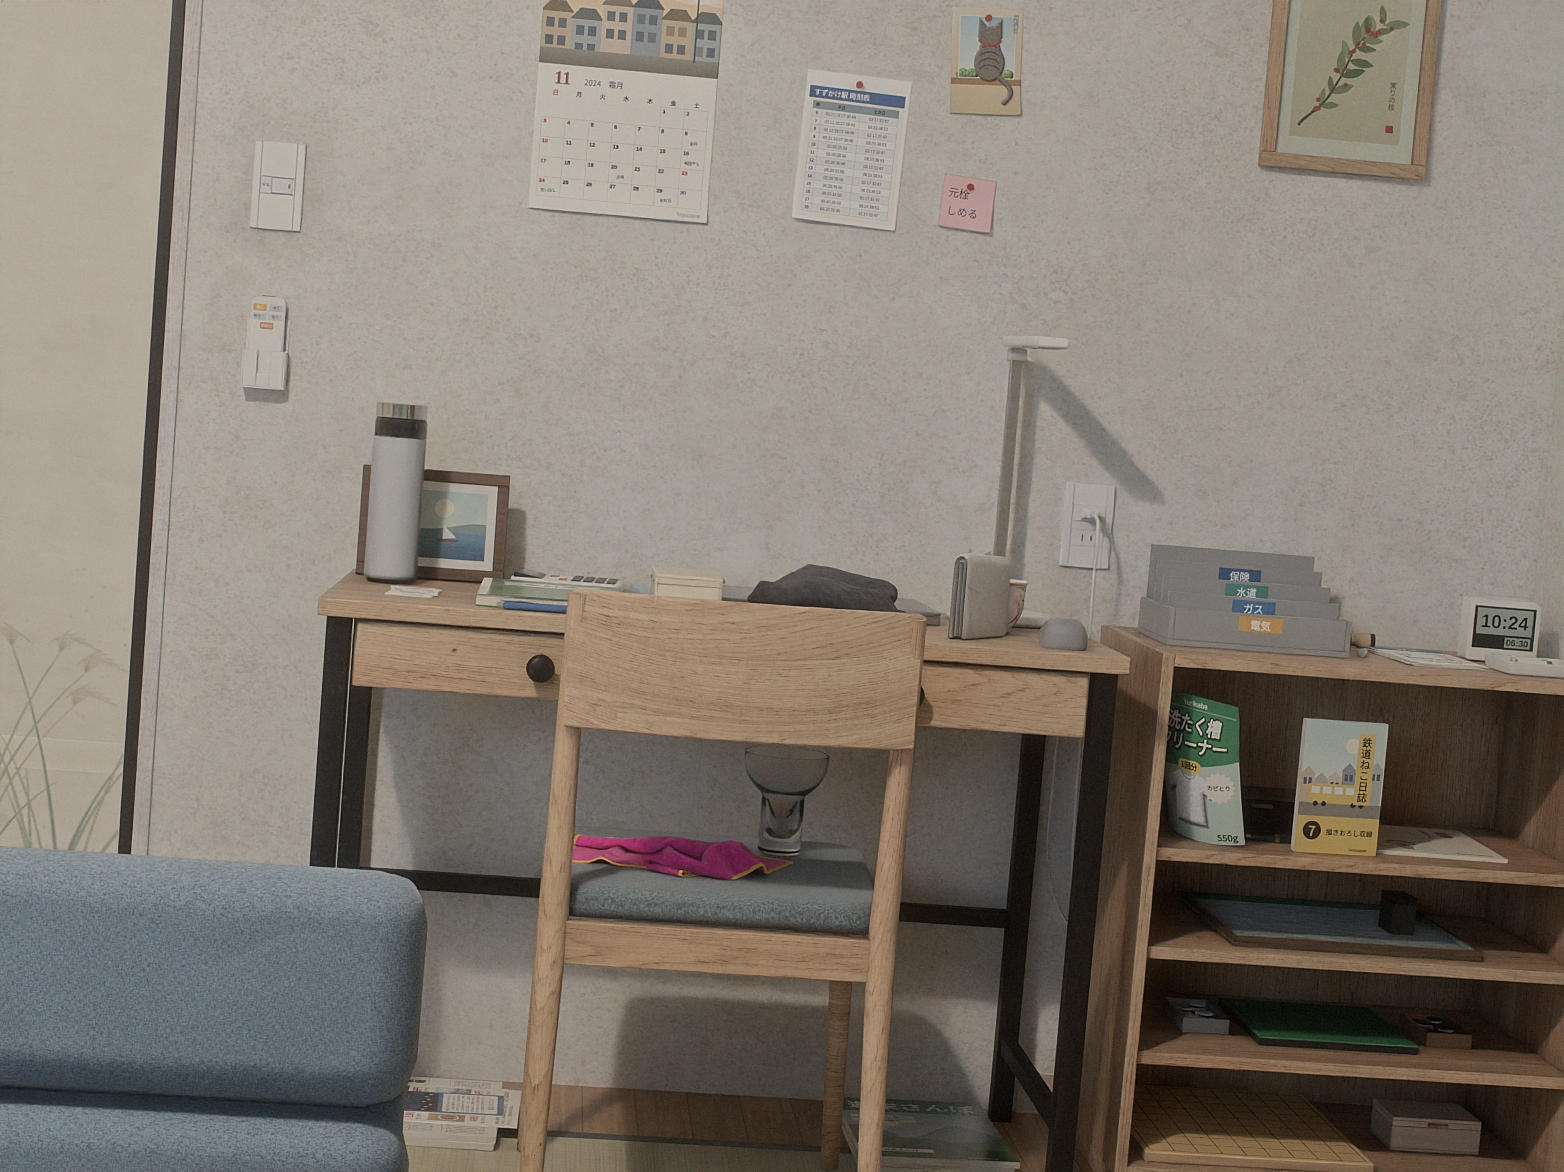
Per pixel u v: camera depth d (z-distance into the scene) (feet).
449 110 11.753
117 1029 5.943
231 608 11.853
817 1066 12.245
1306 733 11.146
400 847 12.003
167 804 11.901
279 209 11.704
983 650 10.449
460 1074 12.111
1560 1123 11.301
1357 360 12.183
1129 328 12.084
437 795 11.998
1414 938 11.584
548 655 10.349
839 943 9.768
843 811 12.158
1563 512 12.055
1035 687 10.518
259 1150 5.973
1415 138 12.056
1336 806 11.193
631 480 11.954
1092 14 11.953
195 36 11.612
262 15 11.653
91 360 11.798
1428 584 12.297
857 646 9.458
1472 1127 11.677
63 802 11.947
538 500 11.927
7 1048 5.923
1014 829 12.085
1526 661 11.391
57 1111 5.965
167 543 11.790
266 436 11.804
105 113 11.716
